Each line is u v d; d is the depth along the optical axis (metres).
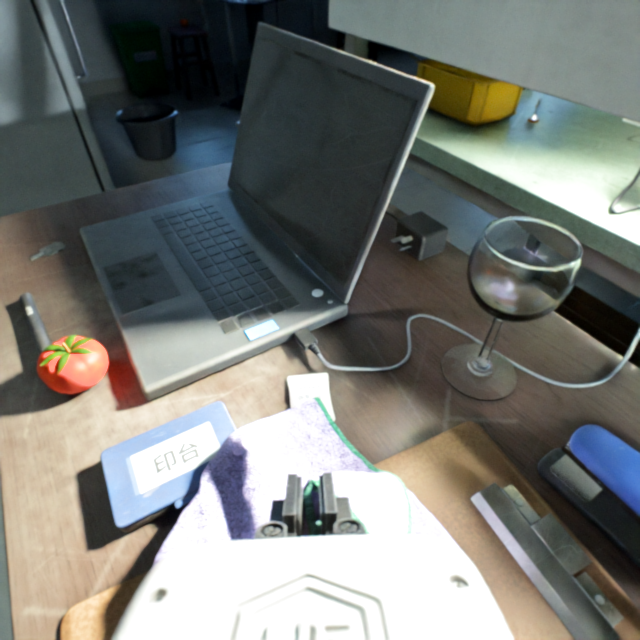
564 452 0.330
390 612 0.106
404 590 0.113
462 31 0.527
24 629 0.276
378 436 0.377
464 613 0.106
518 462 0.359
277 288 0.495
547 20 0.441
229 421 0.370
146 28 3.151
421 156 0.705
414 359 0.442
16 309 0.498
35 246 0.592
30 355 0.446
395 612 0.106
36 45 1.323
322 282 0.502
